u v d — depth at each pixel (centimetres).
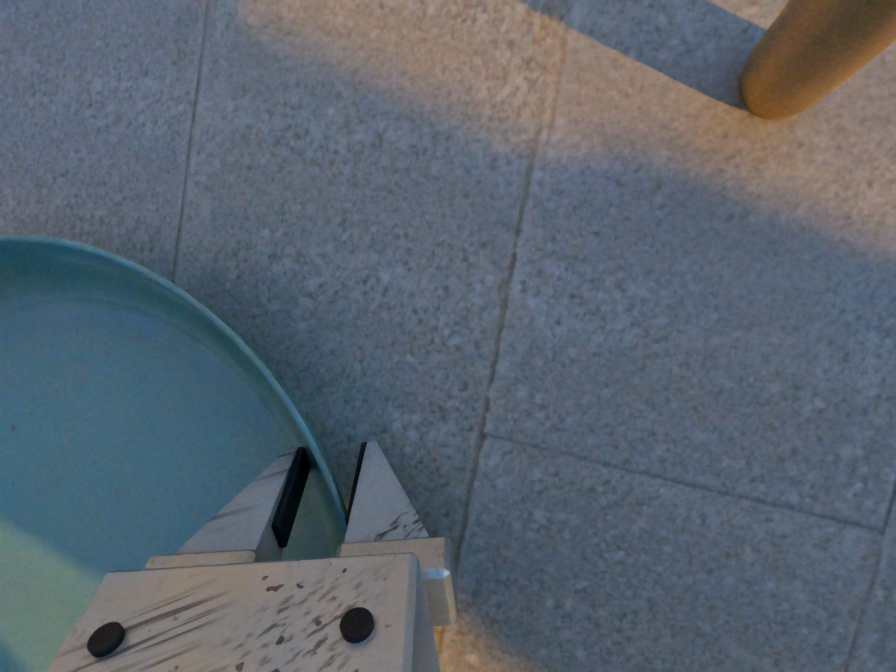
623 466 17.1
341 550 13.6
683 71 16.0
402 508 15.0
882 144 15.0
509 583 18.1
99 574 20.8
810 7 10.8
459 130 17.5
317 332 19.0
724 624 16.7
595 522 17.4
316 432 19.2
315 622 10.3
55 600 21.4
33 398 21.0
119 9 19.8
